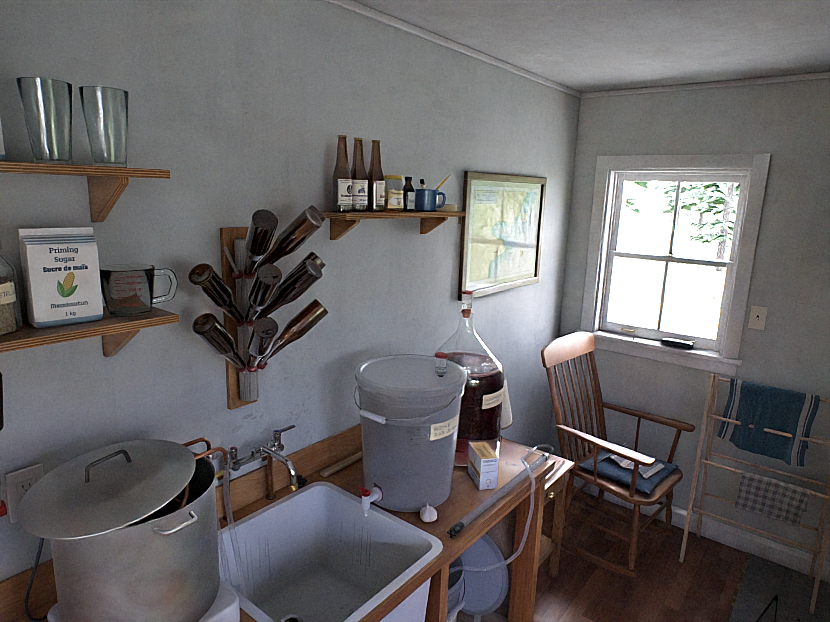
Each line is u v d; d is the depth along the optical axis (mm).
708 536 2976
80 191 1181
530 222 2824
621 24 1824
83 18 1135
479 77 2280
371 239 1920
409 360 1814
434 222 2077
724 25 1800
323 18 1611
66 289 1069
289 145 1587
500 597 2167
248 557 1583
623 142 2971
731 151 2662
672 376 2987
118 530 957
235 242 1449
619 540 2934
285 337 1686
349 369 1936
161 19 1256
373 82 1810
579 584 2592
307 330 1752
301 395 1776
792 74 2459
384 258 1990
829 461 2594
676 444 2860
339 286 1833
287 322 1683
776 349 2663
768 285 2646
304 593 1709
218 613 1135
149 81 1256
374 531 1642
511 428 3048
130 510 963
